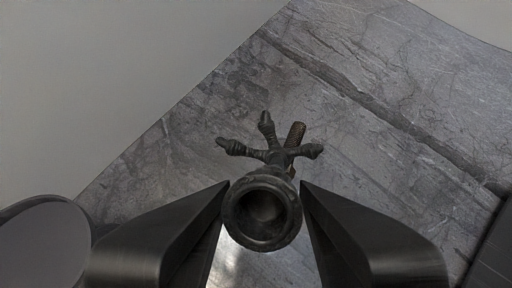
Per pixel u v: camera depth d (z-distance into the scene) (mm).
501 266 372
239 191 117
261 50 521
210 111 473
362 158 450
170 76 418
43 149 313
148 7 308
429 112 483
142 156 442
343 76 505
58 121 306
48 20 236
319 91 492
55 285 250
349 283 101
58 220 270
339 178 437
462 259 397
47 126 298
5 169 294
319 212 109
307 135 462
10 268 255
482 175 444
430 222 415
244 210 137
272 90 491
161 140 452
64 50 261
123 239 75
